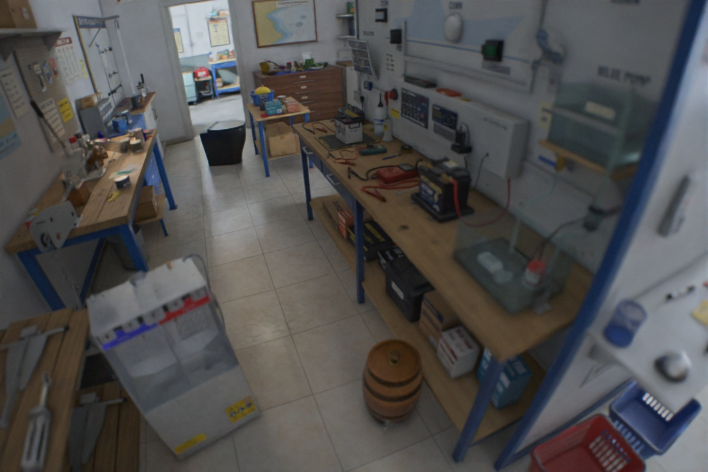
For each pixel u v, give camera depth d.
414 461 1.496
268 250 2.905
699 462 1.282
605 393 1.507
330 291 2.478
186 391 1.369
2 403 1.011
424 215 1.569
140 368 1.428
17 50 1.916
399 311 2.037
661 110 0.555
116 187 2.068
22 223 1.773
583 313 0.854
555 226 1.320
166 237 3.150
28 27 1.820
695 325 0.837
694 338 0.802
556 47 1.042
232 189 3.881
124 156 2.564
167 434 1.391
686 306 0.900
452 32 1.520
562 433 1.309
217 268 2.741
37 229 1.450
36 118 2.143
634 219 0.673
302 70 4.955
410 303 1.884
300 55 5.463
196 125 6.282
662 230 0.760
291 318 2.284
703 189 0.779
